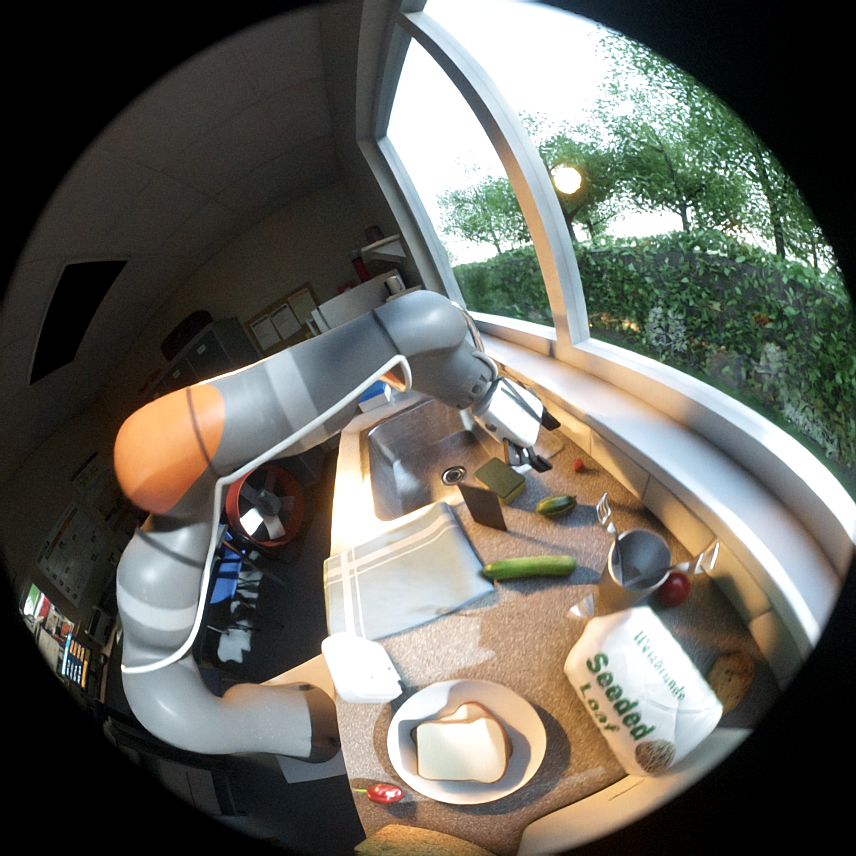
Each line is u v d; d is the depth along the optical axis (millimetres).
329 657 224
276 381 246
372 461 795
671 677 75
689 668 71
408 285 1449
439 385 359
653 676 88
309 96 368
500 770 96
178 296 1514
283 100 322
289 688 321
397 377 363
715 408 194
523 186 303
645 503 320
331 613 389
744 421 152
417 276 1106
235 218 1178
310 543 1839
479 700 203
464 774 101
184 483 184
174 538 207
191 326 1452
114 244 372
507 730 155
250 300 1815
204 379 1608
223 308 1760
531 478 492
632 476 340
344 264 1899
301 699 294
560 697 171
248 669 954
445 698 217
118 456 130
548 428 459
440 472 869
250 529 1540
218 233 1208
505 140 239
